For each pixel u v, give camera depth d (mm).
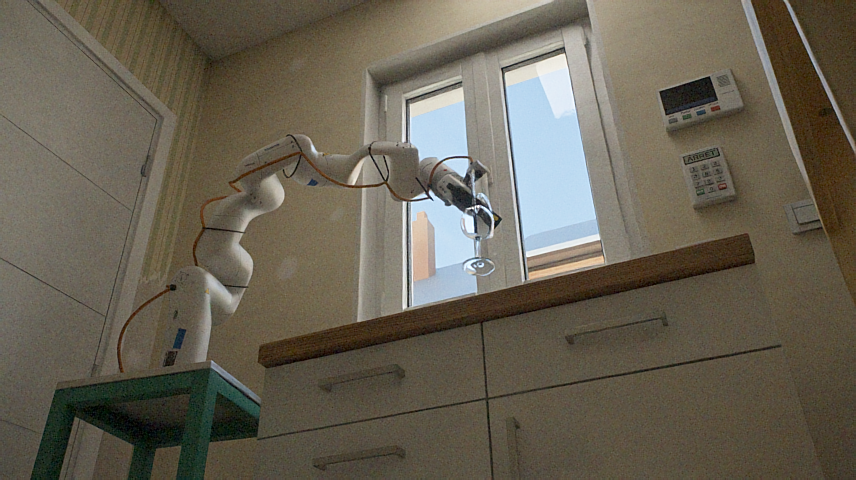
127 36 2514
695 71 1953
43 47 2138
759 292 1079
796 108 624
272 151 1662
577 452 1067
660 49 2043
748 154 1758
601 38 2159
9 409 1752
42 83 2100
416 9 2607
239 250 1688
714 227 1696
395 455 1186
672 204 1773
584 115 2138
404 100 2531
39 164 2019
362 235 2157
